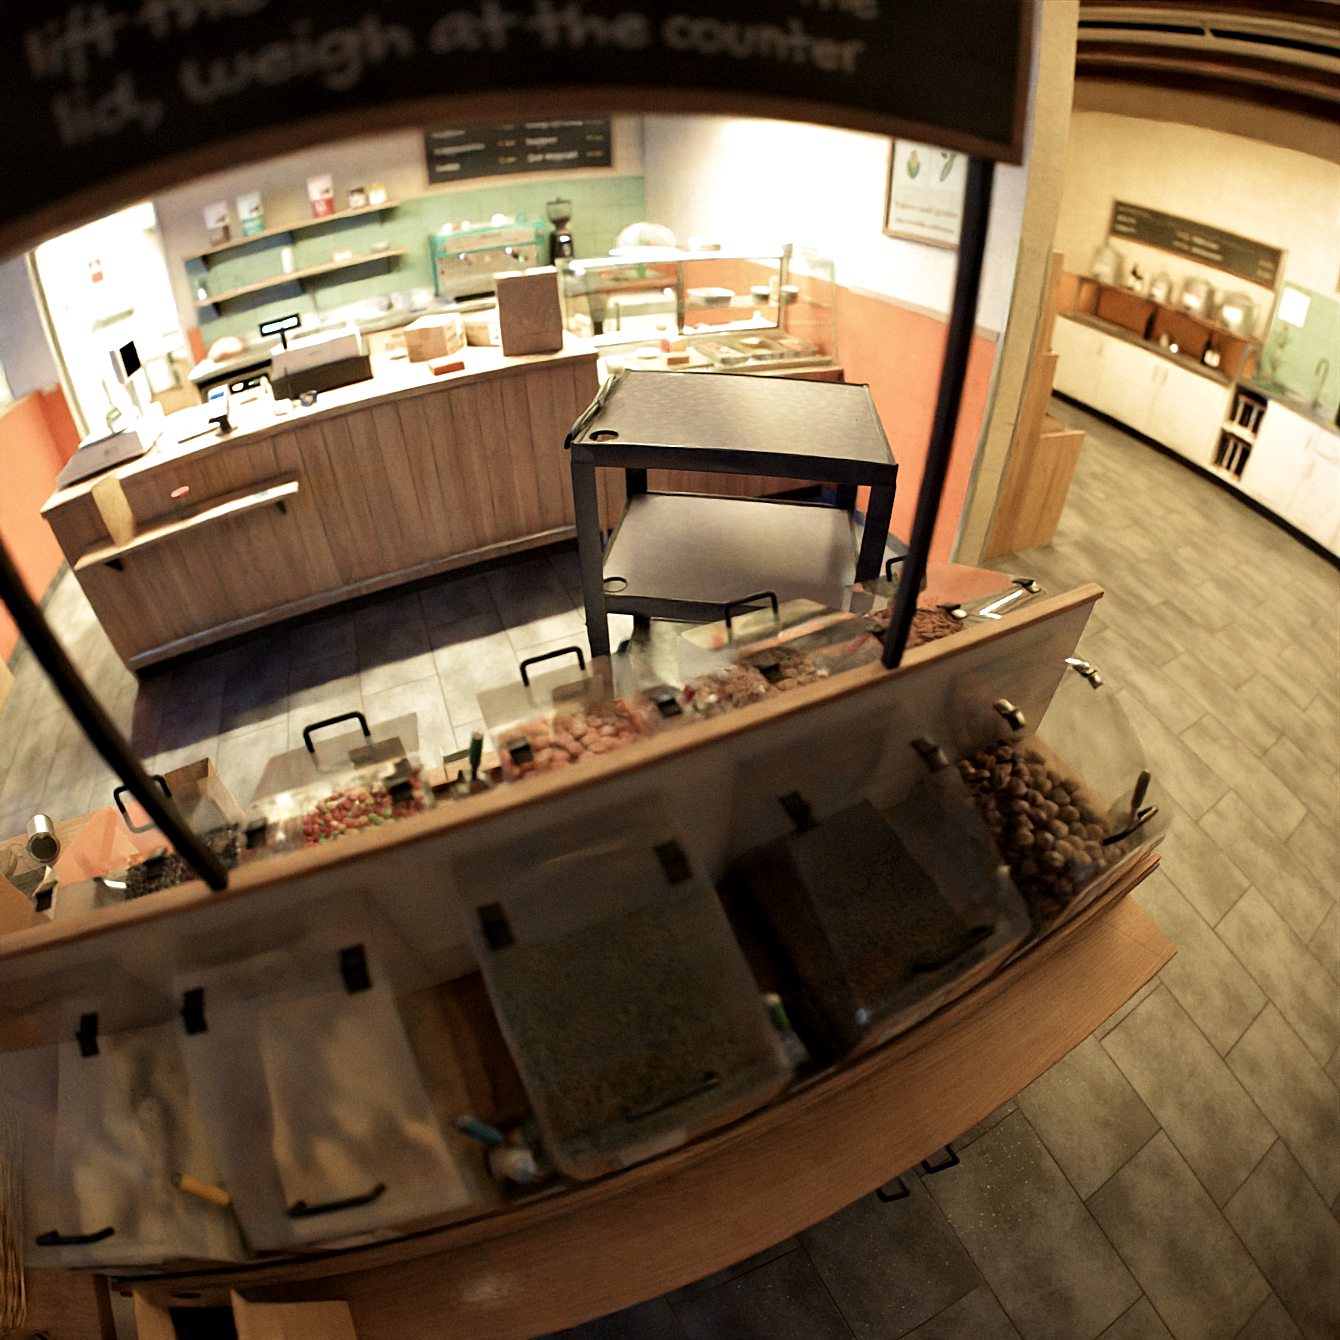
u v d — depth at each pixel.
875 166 2.136
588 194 3.836
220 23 0.165
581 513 1.409
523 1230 0.600
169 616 2.267
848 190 2.335
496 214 3.700
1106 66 2.919
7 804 1.849
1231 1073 1.151
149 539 1.896
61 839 0.811
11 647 2.493
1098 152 3.884
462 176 3.428
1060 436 2.600
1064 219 4.567
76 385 3.128
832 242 2.574
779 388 1.591
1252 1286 0.723
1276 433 3.211
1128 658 2.394
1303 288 2.857
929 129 0.334
